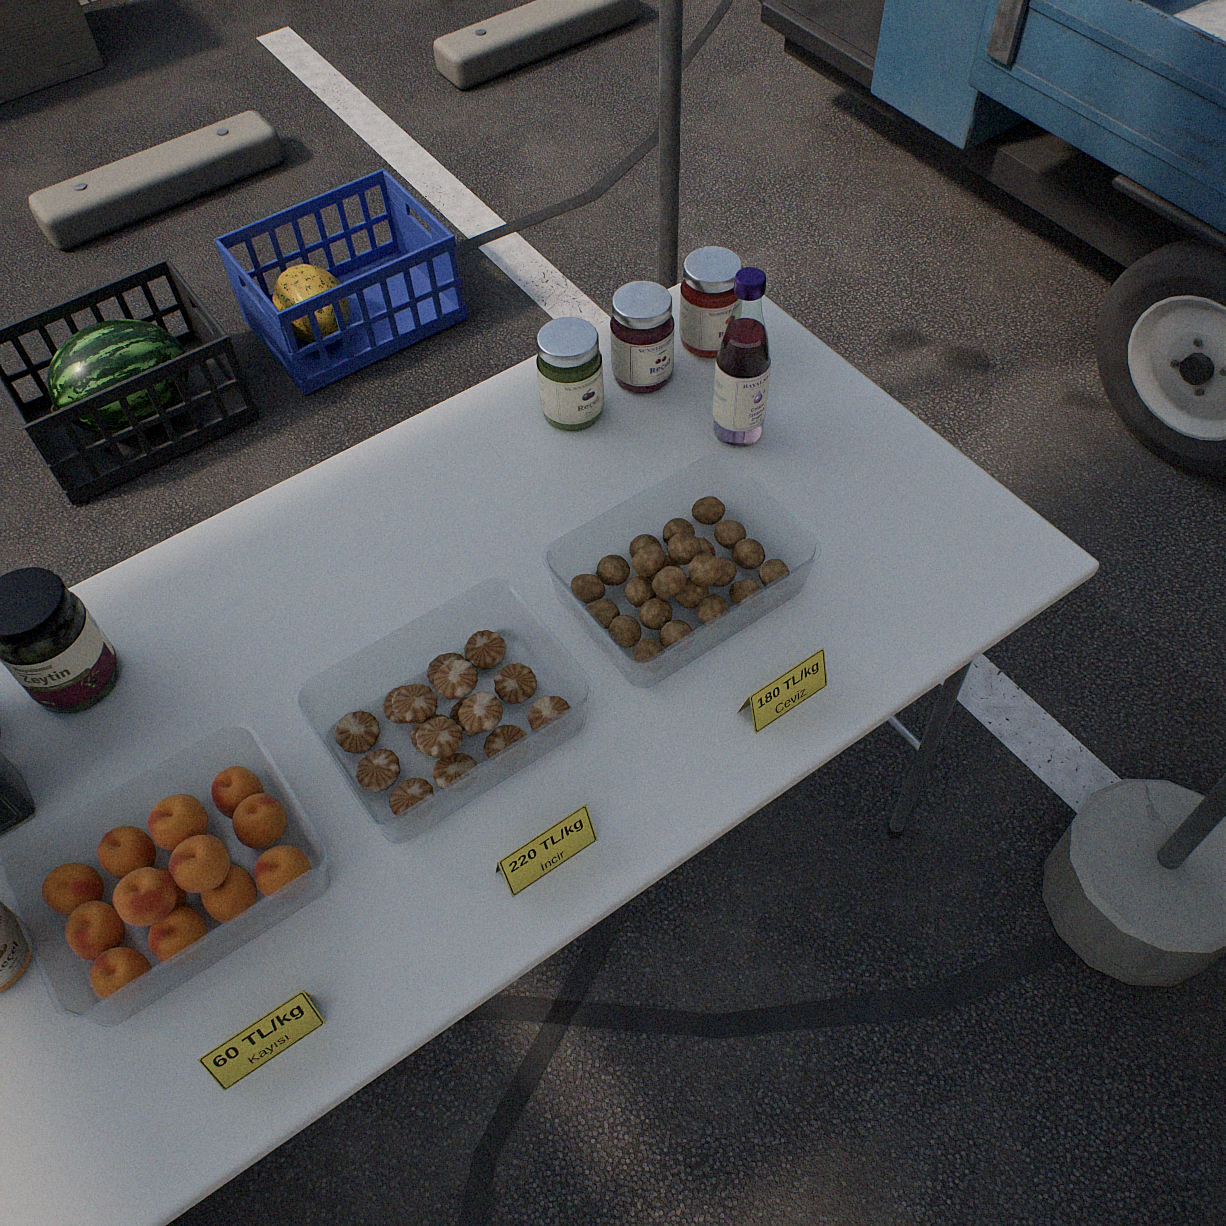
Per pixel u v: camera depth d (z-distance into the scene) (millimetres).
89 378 2164
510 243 2671
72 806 1054
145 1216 854
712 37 3173
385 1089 1588
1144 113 1862
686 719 1086
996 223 2655
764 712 1066
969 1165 1509
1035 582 1166
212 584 1199
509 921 977
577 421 1293
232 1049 886
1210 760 1840
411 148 2907
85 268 2669
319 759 1074
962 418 2297
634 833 1020
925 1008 1627
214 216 2769
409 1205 1503
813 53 2648
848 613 1151
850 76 2587
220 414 2292
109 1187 866
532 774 1058
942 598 1158
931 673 1107
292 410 2373
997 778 1833
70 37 3079
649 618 1121
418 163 2868
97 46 3253
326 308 2357
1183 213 1892
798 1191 1498
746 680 1109
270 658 1142
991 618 1142
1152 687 1922
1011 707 1908
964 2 2212
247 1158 877
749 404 1228
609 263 2617
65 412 2083
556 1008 1644
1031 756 1854
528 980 1670
